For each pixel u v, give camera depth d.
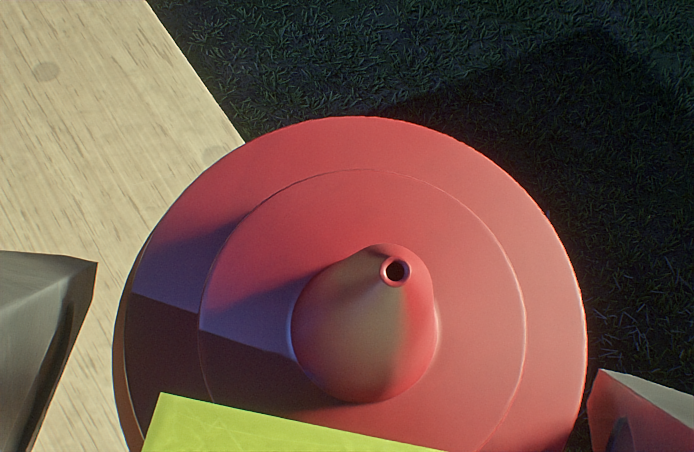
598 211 1.596
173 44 0.554
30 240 0.488
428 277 0.093
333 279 0.097
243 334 0.116
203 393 0.124
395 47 1.744
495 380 0.116
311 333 0.107
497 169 0.130
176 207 0.128
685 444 0.109
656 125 1.689
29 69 0.541
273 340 0.116
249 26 1.751
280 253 0.118
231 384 0.115
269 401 0.115
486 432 0.115
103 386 0.453
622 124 1.680
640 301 1.517
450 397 0.116
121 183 0.507
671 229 1.588
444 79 1.710
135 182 0.508
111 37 0.554
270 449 0.051
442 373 0.116
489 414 0.116
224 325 0.117
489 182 0.130
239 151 0.130
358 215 0.119
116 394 0.140
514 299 0.118
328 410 0.115
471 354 0.117
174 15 1.756
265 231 0.119
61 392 0.451
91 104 0.531
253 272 0.118
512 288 0.118
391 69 1.719
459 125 1.667
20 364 0.105
